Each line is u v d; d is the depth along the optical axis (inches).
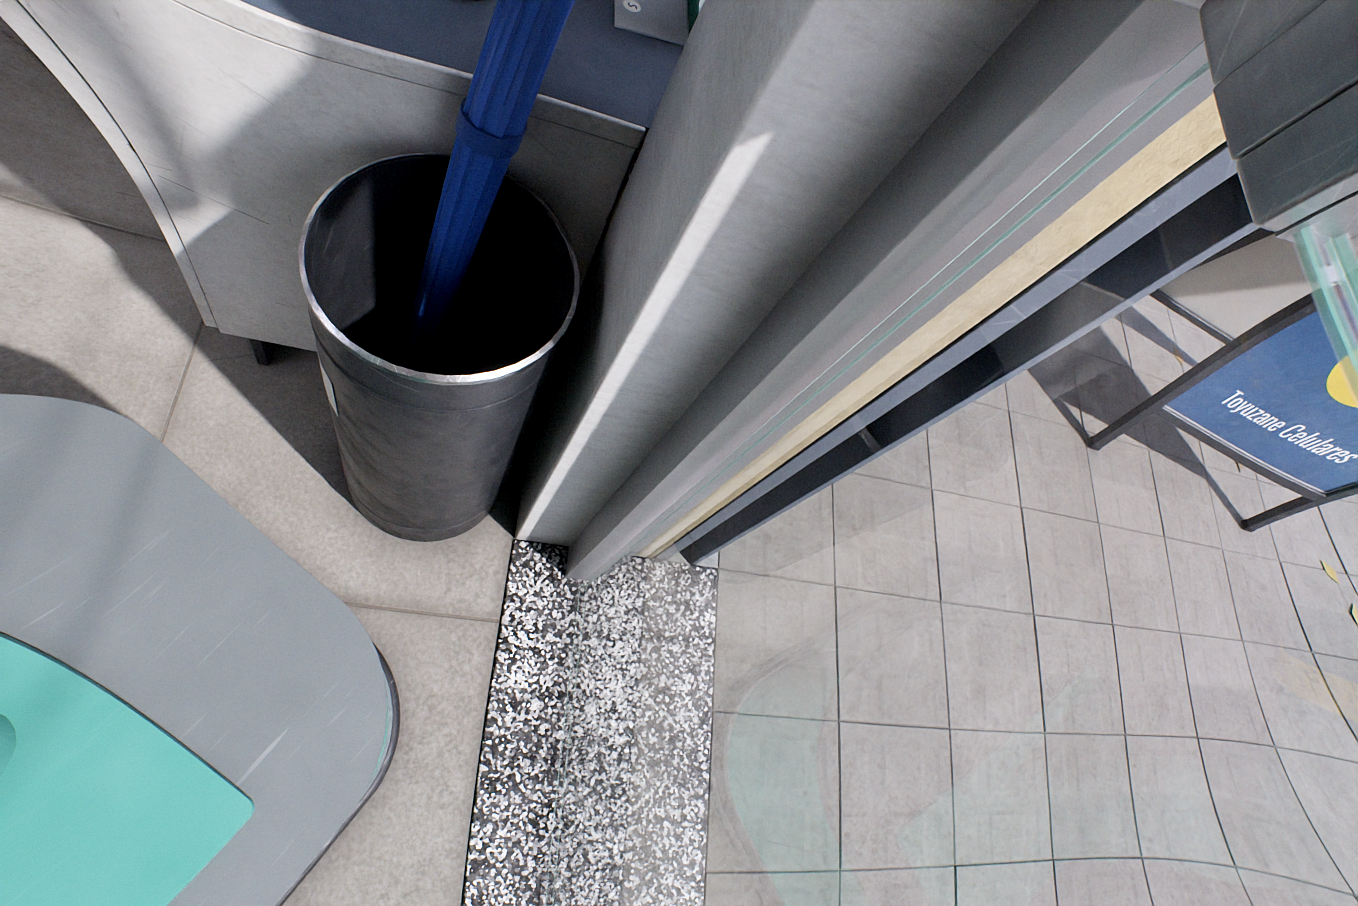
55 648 20.19
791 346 15.68
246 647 21.88
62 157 36.28
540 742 34.88
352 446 26.80
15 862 18.61
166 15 18.52
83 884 18.71
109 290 34.70
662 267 16.02
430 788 32.60
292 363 36.87
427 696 33.91
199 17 18.39
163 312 35.26
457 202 21.57
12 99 36.62
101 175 36.55
